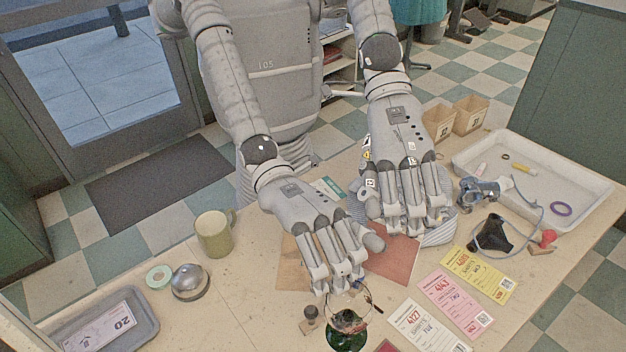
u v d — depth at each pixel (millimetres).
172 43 2365
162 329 761
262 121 762
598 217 917
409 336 726
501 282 800
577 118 1901
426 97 3009
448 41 3733
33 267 1945
